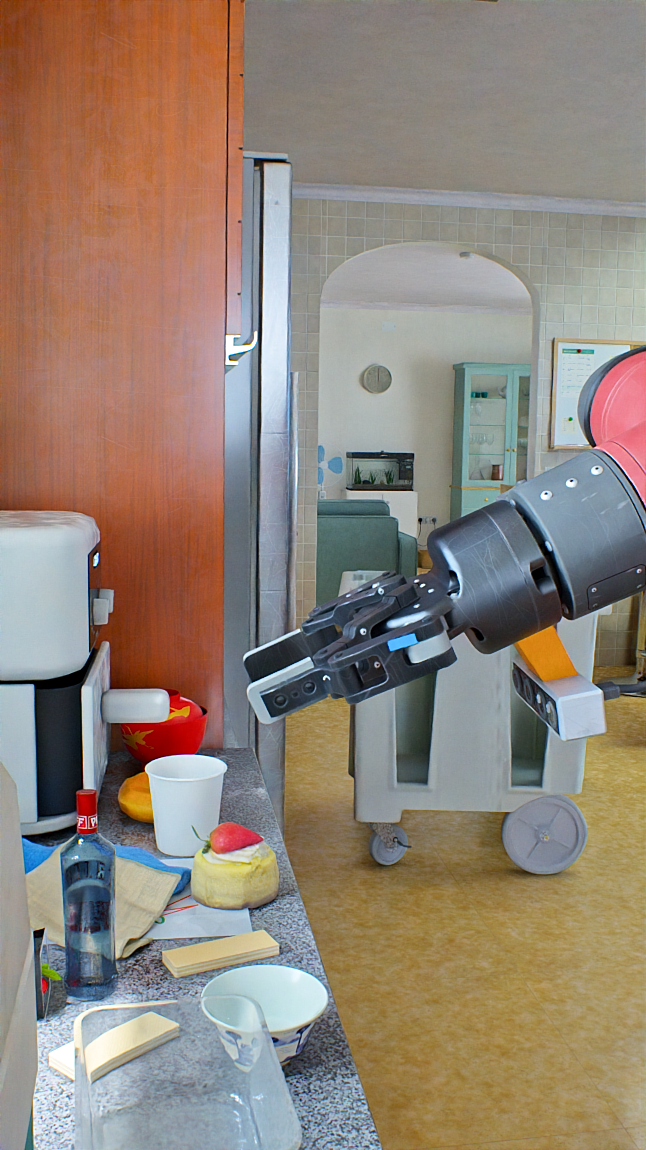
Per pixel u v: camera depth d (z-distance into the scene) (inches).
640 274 227.36
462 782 121.05
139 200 51.67
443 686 119.43
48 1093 26.08
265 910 36.74
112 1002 30.49
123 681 54.69
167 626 54.66
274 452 79.34
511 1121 77.77
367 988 97.05
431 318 408.46
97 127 50.91
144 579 54.17
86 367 52.35
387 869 124.28
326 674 21.22
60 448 52.68
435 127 171.84
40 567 40.87
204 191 52.07
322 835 134.66
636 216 225.19
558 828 122.91
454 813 143.23
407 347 408.56
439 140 179.49
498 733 119.97
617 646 237.94
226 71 51.46
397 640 20.46
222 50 51.29
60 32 50.06
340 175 205.53
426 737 133.79
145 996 30.87
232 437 78.64
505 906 114.67
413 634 20.41
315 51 137.99
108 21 50.32
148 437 53.26
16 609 40.77
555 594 21.85
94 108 50.77
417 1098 80.54
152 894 36.76
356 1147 24.29
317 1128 24.97
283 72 146.42
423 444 414.54
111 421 52.88
